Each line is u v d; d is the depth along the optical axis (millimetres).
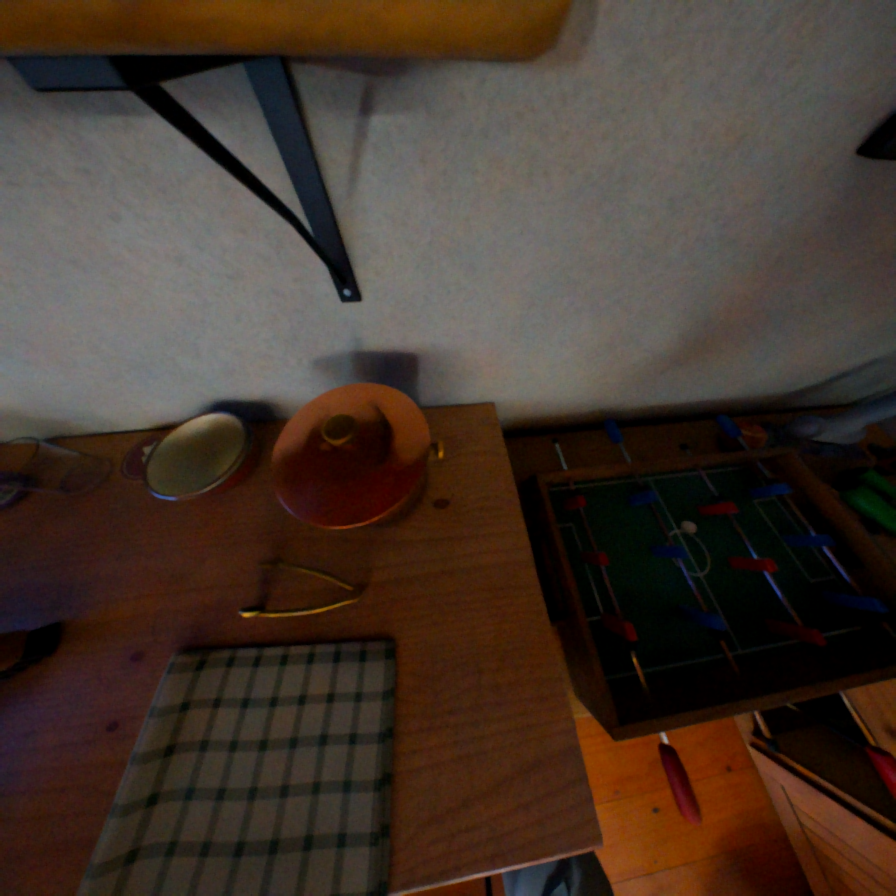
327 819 232
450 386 437
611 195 204
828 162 196
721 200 215
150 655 293
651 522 520
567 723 272
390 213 200
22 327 249
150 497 389
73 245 193
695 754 843
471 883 706
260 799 237
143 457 398
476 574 345
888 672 342
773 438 650
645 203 212
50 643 293
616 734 309
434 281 257
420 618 318
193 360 316
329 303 266
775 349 442
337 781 244
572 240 234
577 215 215
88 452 426
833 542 439
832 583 467
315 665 289
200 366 327
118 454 425
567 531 508
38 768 246
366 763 249
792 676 355
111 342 278
